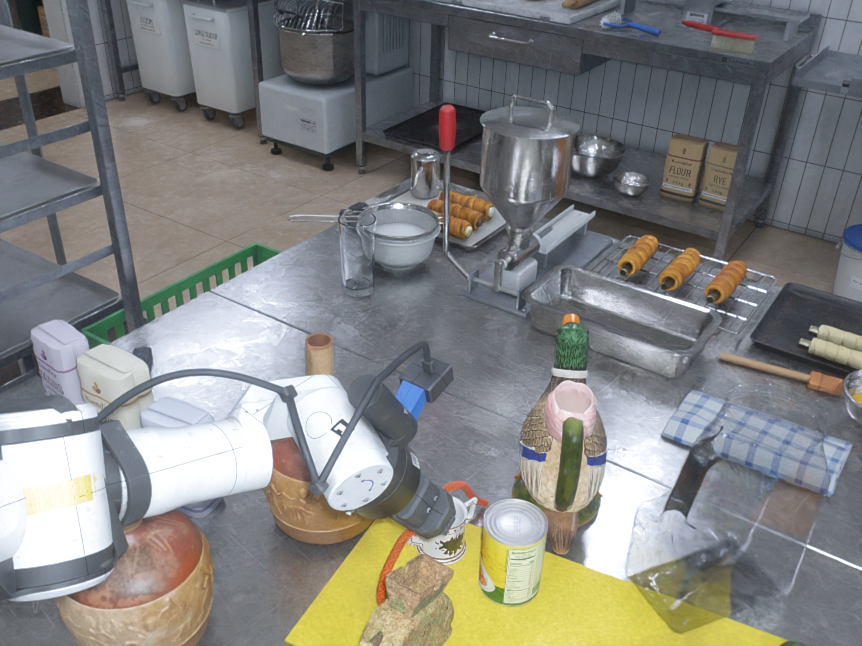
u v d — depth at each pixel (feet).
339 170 14.400
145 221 12.472
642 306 5.130
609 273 5.579
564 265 5.340
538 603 3.357
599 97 13.793
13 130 15.425
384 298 5.335
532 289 5.067
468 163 12.966
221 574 3.433
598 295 5.270
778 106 12.320
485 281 5.310
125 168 14.129
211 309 5.150
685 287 5.597
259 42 14.409
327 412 2.568
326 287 5.426
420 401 2.909
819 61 10.916
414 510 2.932
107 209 4.923
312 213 12.916
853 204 12.322
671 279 5.350
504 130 4.753
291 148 15.187
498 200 4.971
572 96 14.050
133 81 17.403
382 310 5.212
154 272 11.196
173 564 2.869
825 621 3.346
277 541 3.593
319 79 13.834
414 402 2.894
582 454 3.515
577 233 6.129
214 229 12.333
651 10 12.096
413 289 5.445
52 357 3.955
